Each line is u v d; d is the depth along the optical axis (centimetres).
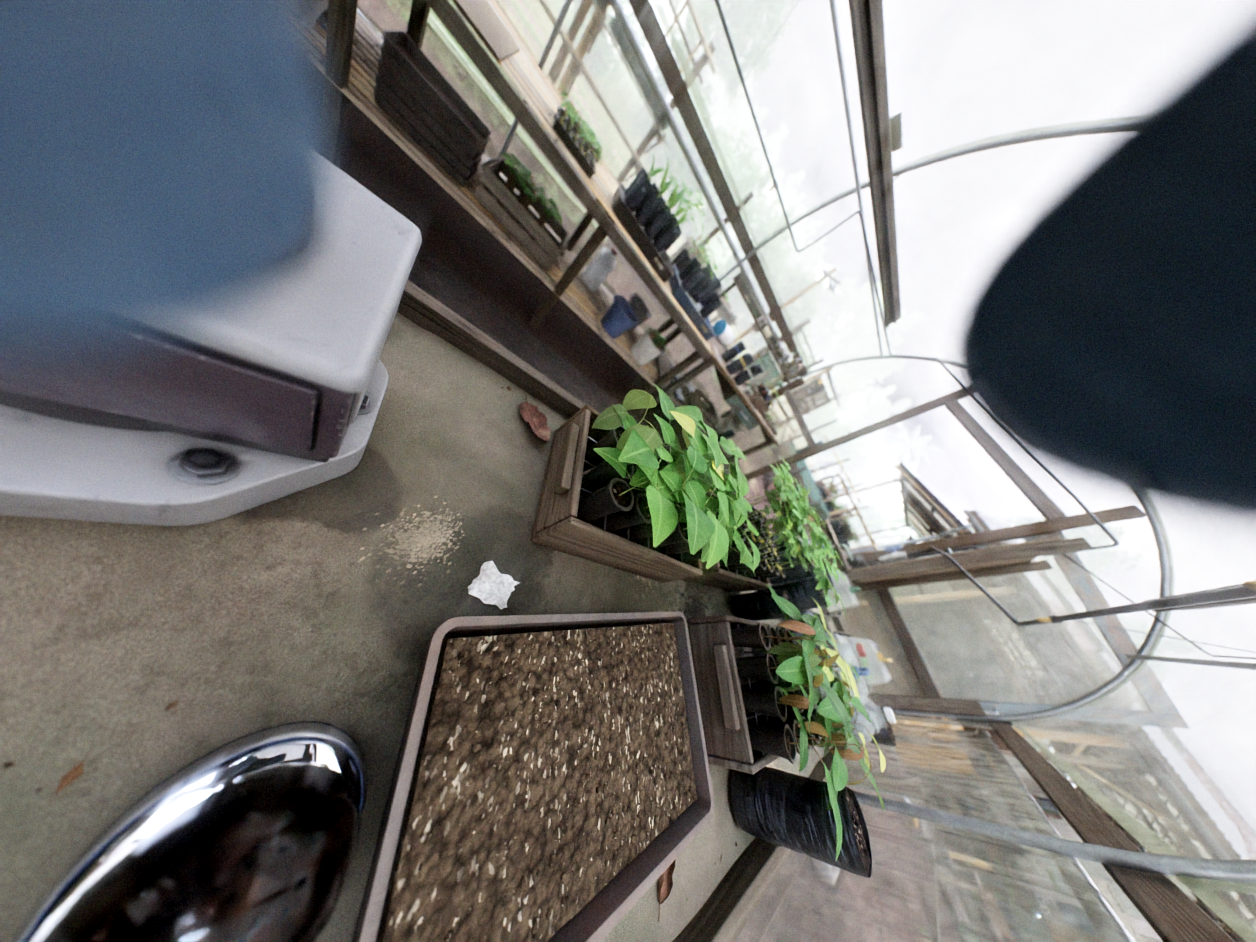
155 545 18.0
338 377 14.3
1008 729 145.7
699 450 37.7
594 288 201.3
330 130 112.4
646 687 37.4
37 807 13.3
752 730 43.9
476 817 20.9
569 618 31.1
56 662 14.8
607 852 26.5
